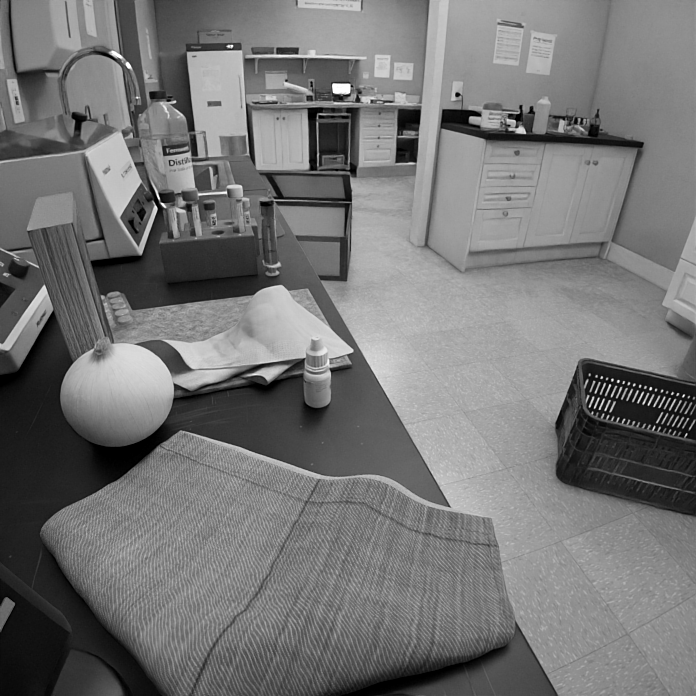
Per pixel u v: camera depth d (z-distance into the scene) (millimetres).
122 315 494
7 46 928
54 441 332
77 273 312
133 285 586
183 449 328
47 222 295
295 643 192
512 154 2580
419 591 232
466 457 1513
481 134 2486
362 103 5230
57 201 348
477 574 246
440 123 2912
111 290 572
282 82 5223
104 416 285
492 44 2708
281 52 4808
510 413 1715
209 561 245
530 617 1036
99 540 242
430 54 2700
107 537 246
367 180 5467
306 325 469
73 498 287
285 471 310
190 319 499
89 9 1721
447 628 208
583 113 3159
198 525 268
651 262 2882
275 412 371
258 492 292
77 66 1560
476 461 1497
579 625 1010
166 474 305
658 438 1203
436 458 1507
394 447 339
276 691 181
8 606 119
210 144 4828
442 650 198
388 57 5397
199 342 440
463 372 1948
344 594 218
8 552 246
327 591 218
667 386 1440
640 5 2492
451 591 234
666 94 2518
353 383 408
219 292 570
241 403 380
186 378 395
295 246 727
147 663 182
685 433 1496
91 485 298
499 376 1927
